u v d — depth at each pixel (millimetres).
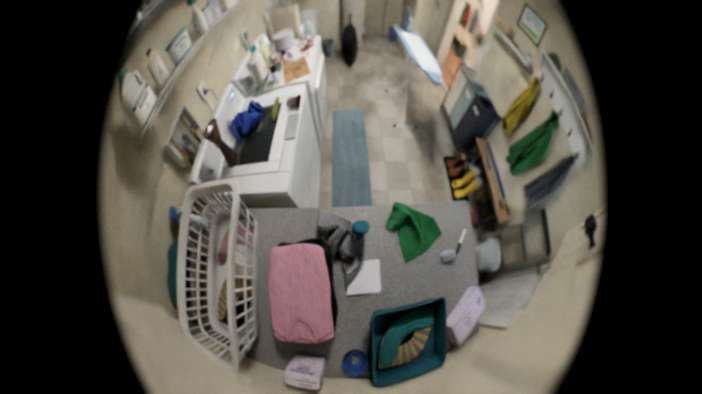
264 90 914
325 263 513
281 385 350
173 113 387
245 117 756
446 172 1823
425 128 2042
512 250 1077
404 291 578
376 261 612
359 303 563
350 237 593
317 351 491
